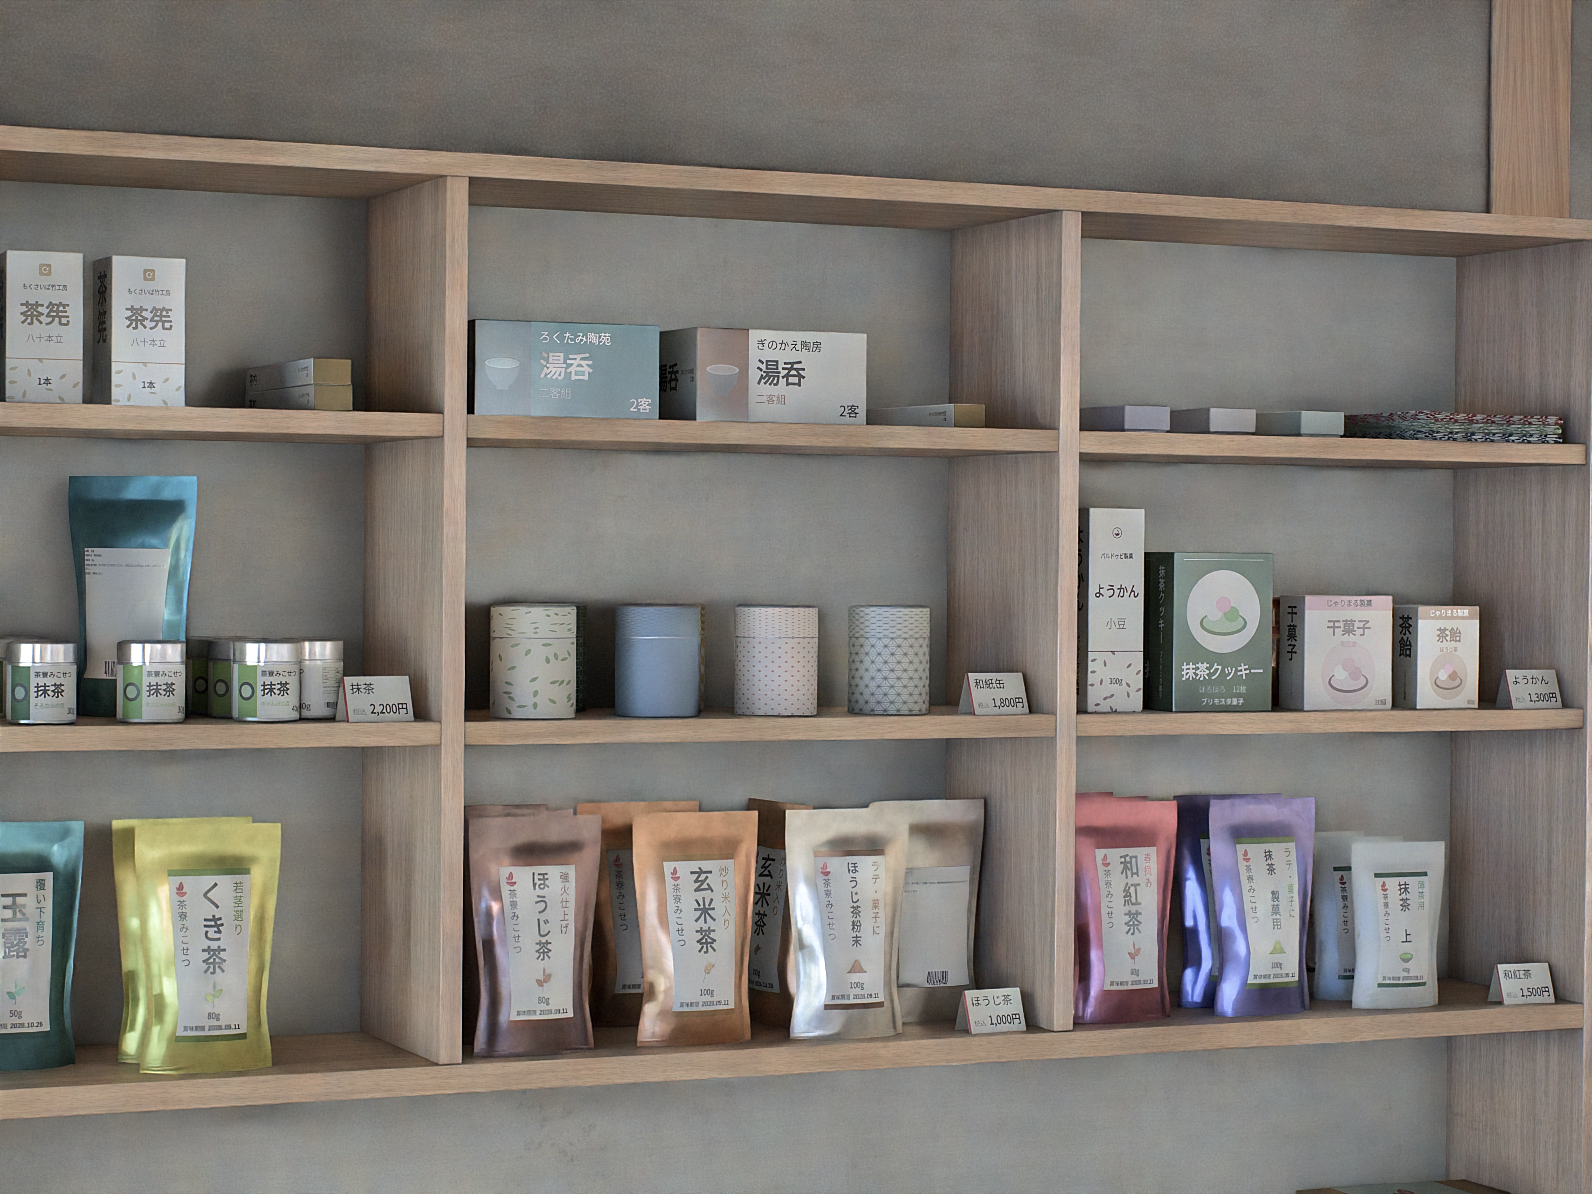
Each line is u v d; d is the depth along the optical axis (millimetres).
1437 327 3616
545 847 3021
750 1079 3306
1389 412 3593
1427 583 3616
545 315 3210
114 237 3044
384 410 3086
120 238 3046
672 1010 3059
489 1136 3199
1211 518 3507
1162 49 3487
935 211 3194
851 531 3342
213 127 3089
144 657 2858
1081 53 3449
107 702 2955
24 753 3018
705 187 3025
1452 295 3623
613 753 3244
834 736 3090
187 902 2883
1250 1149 3537
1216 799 3384
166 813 3070
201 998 2874
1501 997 3414
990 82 3408
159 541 2949
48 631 3025
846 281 3336
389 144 3156
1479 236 3389
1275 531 3539
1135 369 3468
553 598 3217
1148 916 3261
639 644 3048
